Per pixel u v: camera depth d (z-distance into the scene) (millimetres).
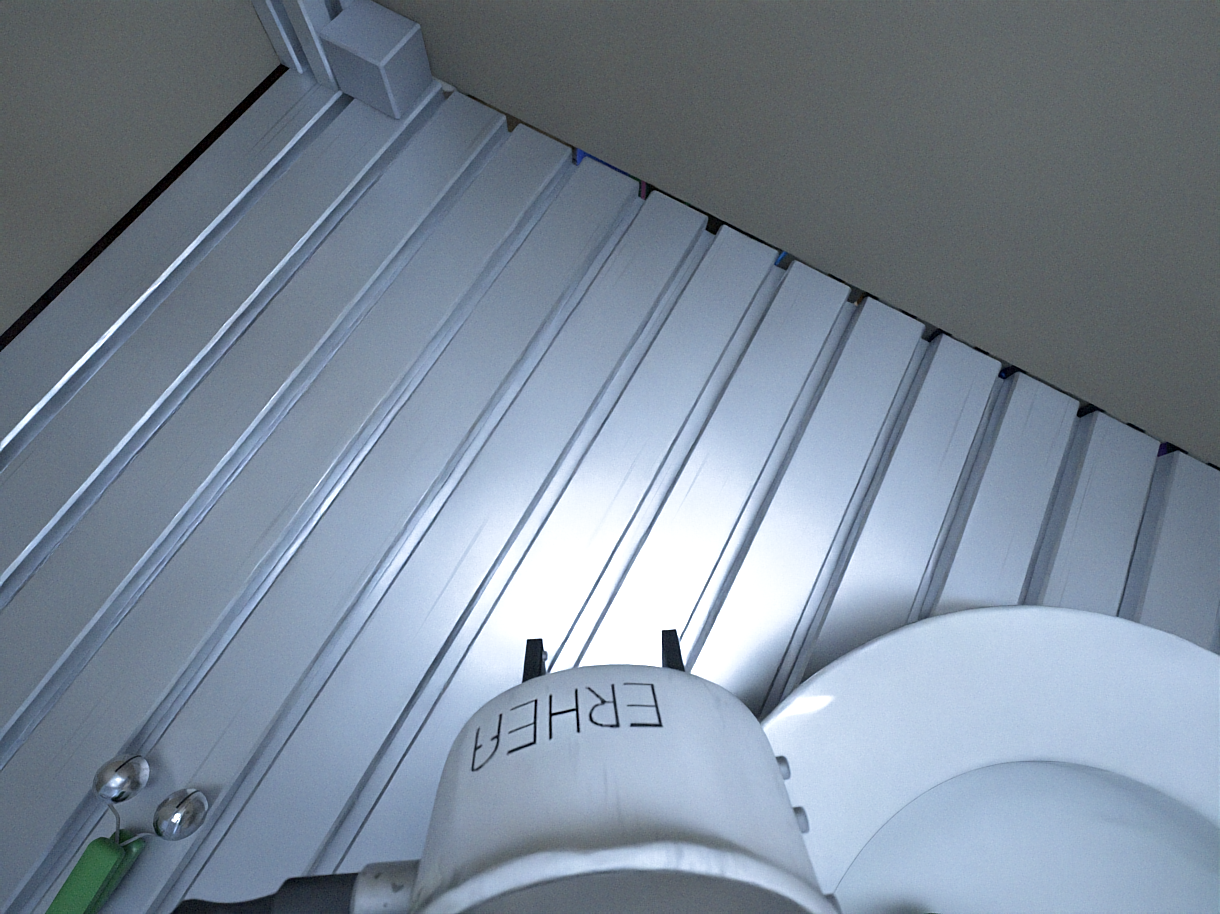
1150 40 189
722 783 112
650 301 326
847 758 206
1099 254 254
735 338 336
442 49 340
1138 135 211
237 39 328
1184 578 298
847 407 314
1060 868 244
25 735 254
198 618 262
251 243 320
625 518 288
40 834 234
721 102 281
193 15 302
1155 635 222
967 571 292
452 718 256
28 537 267
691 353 318
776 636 276
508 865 86
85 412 286
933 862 242
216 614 263
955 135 242
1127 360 290
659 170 336
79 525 270
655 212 344
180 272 318
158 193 461
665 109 300
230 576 268
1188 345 268
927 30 216
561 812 104
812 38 238
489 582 286
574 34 290
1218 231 224
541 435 298
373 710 255
